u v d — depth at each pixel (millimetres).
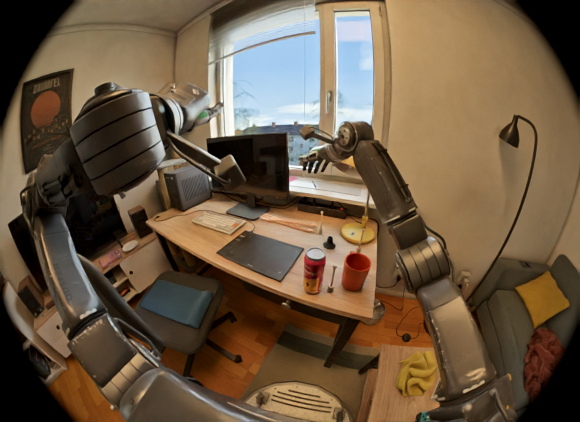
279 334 959
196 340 509
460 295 149
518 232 543
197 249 645
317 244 697
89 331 69
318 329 992
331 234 763
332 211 897
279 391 478
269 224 843
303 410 398
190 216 911
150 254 1072
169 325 533
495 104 407
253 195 959
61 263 77
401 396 308
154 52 840
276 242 694
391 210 279
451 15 267
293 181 1081
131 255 910
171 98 128
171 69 1100
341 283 499
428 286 200
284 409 402
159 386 65
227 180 144
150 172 92
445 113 601
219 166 145
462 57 393
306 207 952
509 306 416
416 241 249
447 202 779
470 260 806
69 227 511
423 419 180
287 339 921
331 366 746
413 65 564
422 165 776
